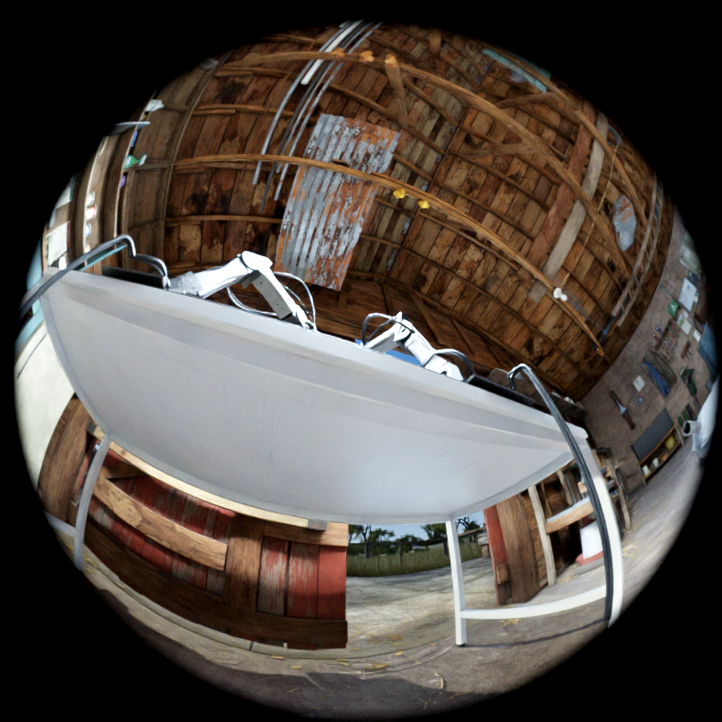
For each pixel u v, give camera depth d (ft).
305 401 0.625
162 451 1.358
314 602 1.686
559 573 1.920
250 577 1.626
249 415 0.858
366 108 3.711
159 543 1.303
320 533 2.486
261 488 1.631
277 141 3.796
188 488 1.955
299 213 4.565
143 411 0.914
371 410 0.654
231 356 0.522
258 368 0.539
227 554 1.747
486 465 1.310
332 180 3.988
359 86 2.688
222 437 1.015
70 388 1.070
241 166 3.720
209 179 3.630
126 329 0.408
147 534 1.240
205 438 1.046
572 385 10.225
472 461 1.227
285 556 2.102
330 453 1.072
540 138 3.347
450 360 6.933
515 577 2.142
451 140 5.532
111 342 0.541
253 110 2.256
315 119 3.409
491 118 3.940
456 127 5.052
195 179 3.313
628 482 4.218
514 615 0.807
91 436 1.416
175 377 0.703
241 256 1.556
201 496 1.981
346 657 0.968
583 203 3.032
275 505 1.974
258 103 2.163
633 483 3.823
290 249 5.246
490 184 6.602
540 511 3.027
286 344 0.616
